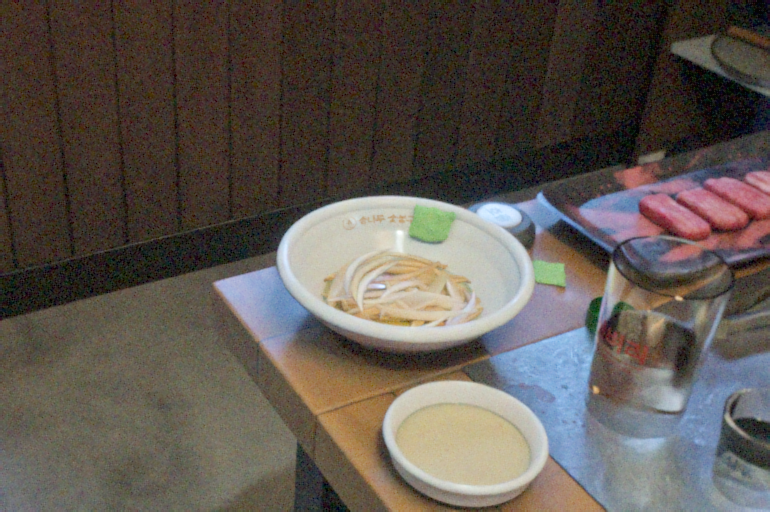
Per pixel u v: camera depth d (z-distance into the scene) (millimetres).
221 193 1997
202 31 1798
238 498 1555
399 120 2104
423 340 600
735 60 2045
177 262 2036
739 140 886
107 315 1940
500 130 2249
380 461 575
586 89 2303
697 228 761
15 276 1884
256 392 1761
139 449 1640
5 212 1808
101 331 1898
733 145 883
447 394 599
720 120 2353
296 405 630
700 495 557
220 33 1816
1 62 1665
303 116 1991
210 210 2006
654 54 2344
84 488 1567
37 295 1927
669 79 2203
